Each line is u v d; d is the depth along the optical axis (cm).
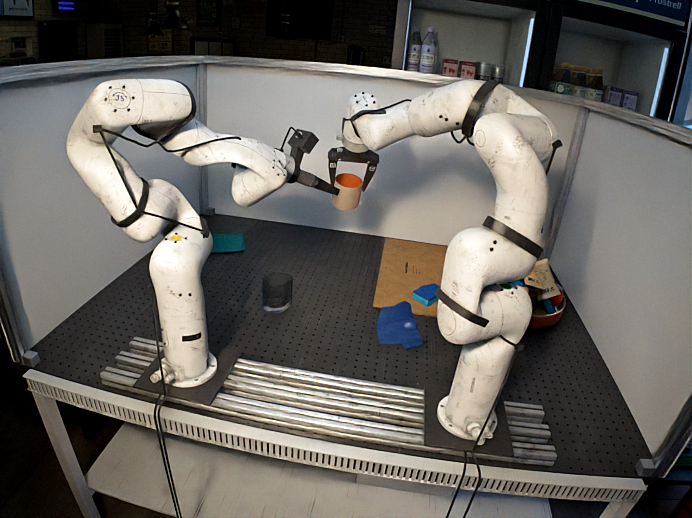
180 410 88.3
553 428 91.4
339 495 128.2
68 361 96.3
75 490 114.4
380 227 181.8
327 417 86.8
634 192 110.7
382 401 96.0
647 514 145.3
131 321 113.9
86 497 117.4
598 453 84.7
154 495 120.1
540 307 138.9
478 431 80.6
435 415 88.7
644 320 98.0
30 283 96.3
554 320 127.1
